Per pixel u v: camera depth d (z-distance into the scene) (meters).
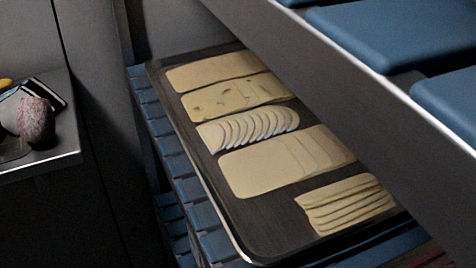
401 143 0.107
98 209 1.093
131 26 0.857
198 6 0.892
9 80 0.779
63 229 1.082
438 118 0.093
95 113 0.935
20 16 0.749
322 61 0.134
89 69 0.871
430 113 0.096
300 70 0.150
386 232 0.502
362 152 0.126
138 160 1.057
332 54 0.128
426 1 0.144
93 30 0.828
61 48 0.820
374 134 0.118
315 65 0.139
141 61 0.911
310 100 0.149
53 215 1.043
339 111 0.133
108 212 1.112
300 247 0.465
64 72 0.823
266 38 0.170
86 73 0.873
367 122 0.120
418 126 0.099
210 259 0.483
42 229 1.053
